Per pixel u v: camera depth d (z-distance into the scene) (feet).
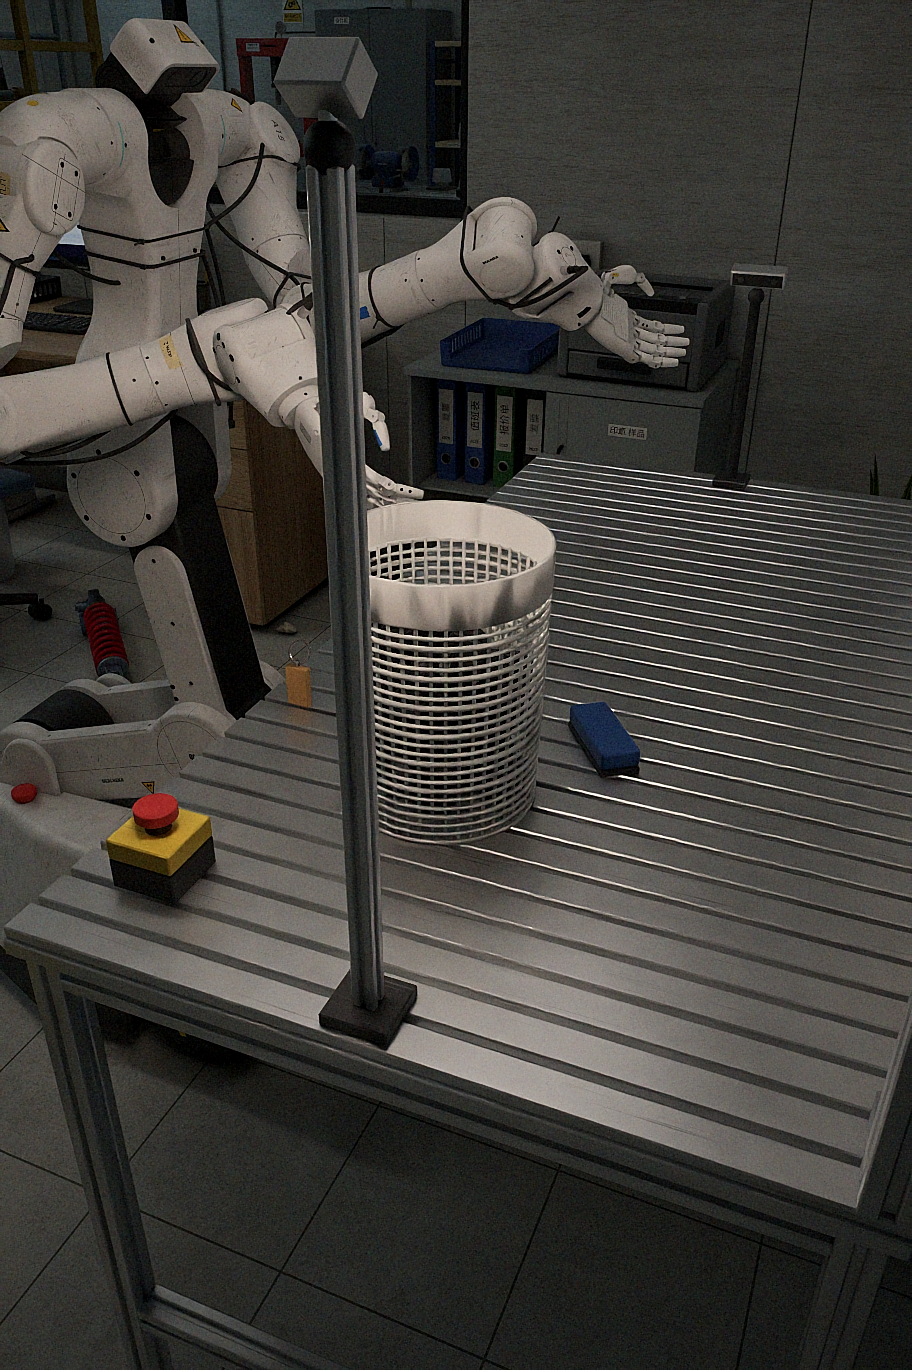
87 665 9.854
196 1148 5.469
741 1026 2.857
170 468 4.942
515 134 9.807
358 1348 4.622
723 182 9.331
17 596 10.450
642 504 6.286
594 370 9.124
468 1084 2.698
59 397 3.963
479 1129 2.794
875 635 4.844
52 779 5.916
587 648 4.712
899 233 8.997
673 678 4.487
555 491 6.460
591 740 3.901
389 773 3.423
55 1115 5.634
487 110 9.806
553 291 4.501
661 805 3.711
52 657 9.981
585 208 9.862
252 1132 5.554
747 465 10.349
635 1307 4.786
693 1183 2.536
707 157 9.291
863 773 3.891
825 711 4.266
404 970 3.029
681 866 3.428
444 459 10.474
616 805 3.709
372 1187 5.287
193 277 4.824
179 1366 4.552
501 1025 2.852
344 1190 5.272
